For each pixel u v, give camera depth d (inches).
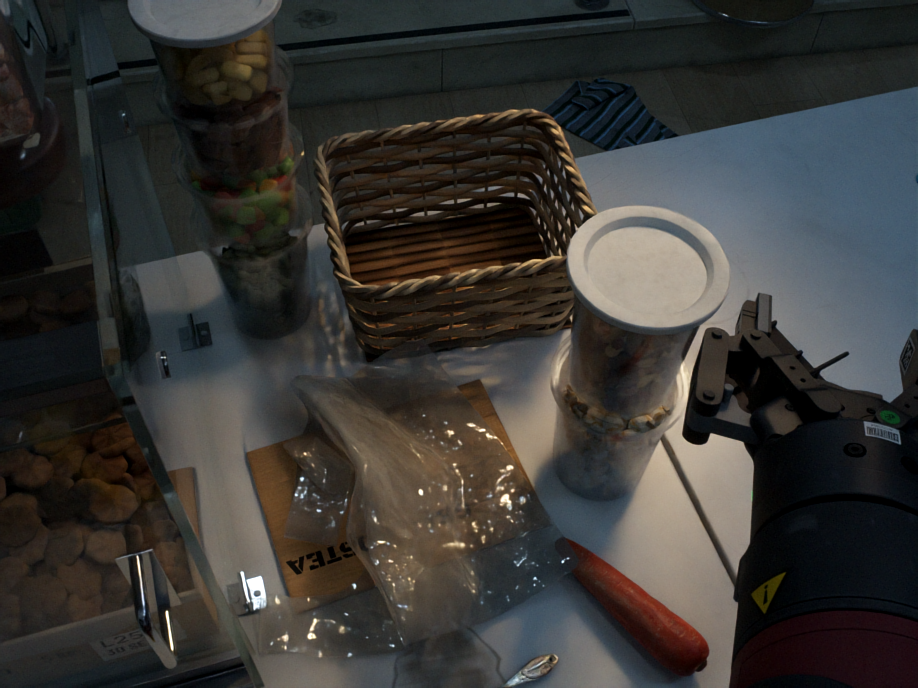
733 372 18.55
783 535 13.75
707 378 17.20
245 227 34.97
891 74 100.89
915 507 13.72
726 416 16.88
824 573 12.68
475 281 35.02
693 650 30.42
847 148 46.54
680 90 99.22
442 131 40.23
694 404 16.85
